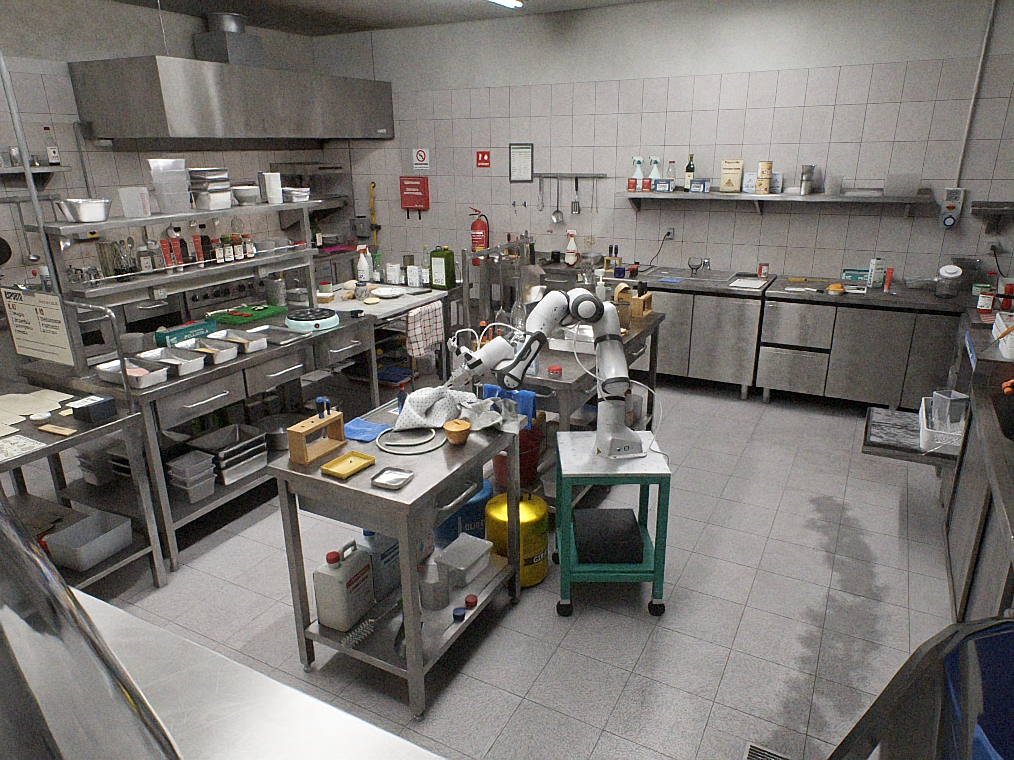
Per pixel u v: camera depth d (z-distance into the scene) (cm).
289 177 680.6
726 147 541.5
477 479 252.6
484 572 289.3
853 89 491.9
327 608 254.5
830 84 497.5
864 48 482.2
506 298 667.8
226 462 353.7
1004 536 202.6
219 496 347.1
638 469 272.8
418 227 700.4
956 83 464.5
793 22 497.3
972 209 468.7
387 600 272.7
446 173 666.6
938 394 351.1
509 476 281.4
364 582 260.4
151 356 335.6
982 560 243.8
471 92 629.9
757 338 506.2
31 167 468.3
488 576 286.7
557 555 326.7
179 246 348.7
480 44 612.7
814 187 520.8
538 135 611.4
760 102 521.5
